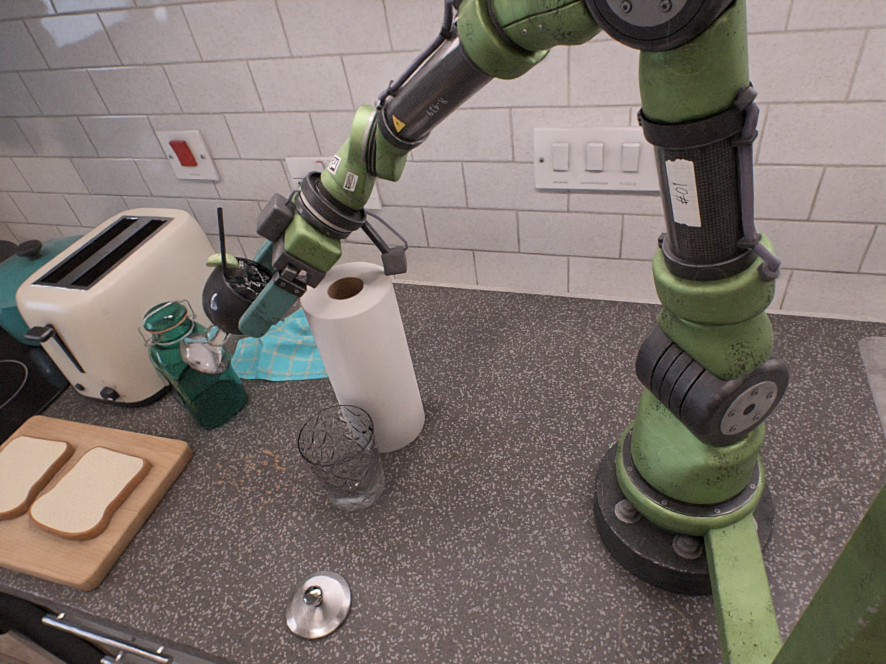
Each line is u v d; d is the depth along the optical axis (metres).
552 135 0.741
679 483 0.494
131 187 1.046
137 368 0.809
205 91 0.863
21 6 0.859
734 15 0.276
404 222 0.915
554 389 0.769
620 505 0.569
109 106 0.936
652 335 0.470
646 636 0.528
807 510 0.598
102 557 0.641
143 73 0.874
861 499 0.599
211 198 1.005
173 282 0.846
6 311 0.922
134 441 0.768
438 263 0.951
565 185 0.781
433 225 0.902
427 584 0.592
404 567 0.609
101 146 1.000
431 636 0.553
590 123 0.725
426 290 0.974
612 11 0.283
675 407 0.454
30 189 1.134
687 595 0.551
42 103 0.975
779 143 0.676
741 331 0.394
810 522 0.588
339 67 0.775
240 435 0.781
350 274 0.636
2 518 0.694
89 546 0.654
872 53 0.593
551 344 0.835
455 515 0.647
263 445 0.762
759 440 0.476
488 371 0.811
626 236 0.815
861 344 0.754
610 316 0.864
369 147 0.508
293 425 0.782
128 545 0.674
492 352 0.839
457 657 0.536
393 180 0.533
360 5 0.713
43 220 1.187
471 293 0.951
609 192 0.779
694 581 0.530
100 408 0.859
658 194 0.760
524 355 0.825
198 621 0.594
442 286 0.976
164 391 0.854
